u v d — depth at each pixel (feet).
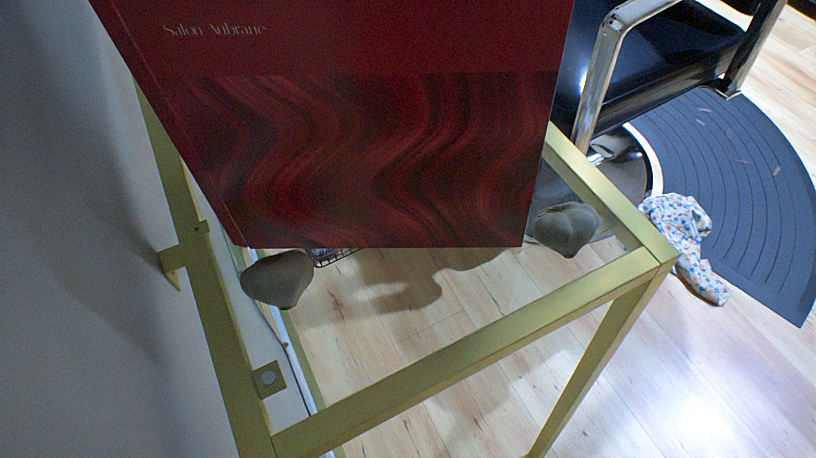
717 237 4.397
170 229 1.662
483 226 1.209
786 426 3.503
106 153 1.305
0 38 0.940
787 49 5.970
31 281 0.680
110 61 1.896
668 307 4.054
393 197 1.126
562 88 3.063
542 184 3.700
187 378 1.160
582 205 1.217
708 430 3.500
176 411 1.001
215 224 2.872
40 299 0.682
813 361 3.767
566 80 3.086
